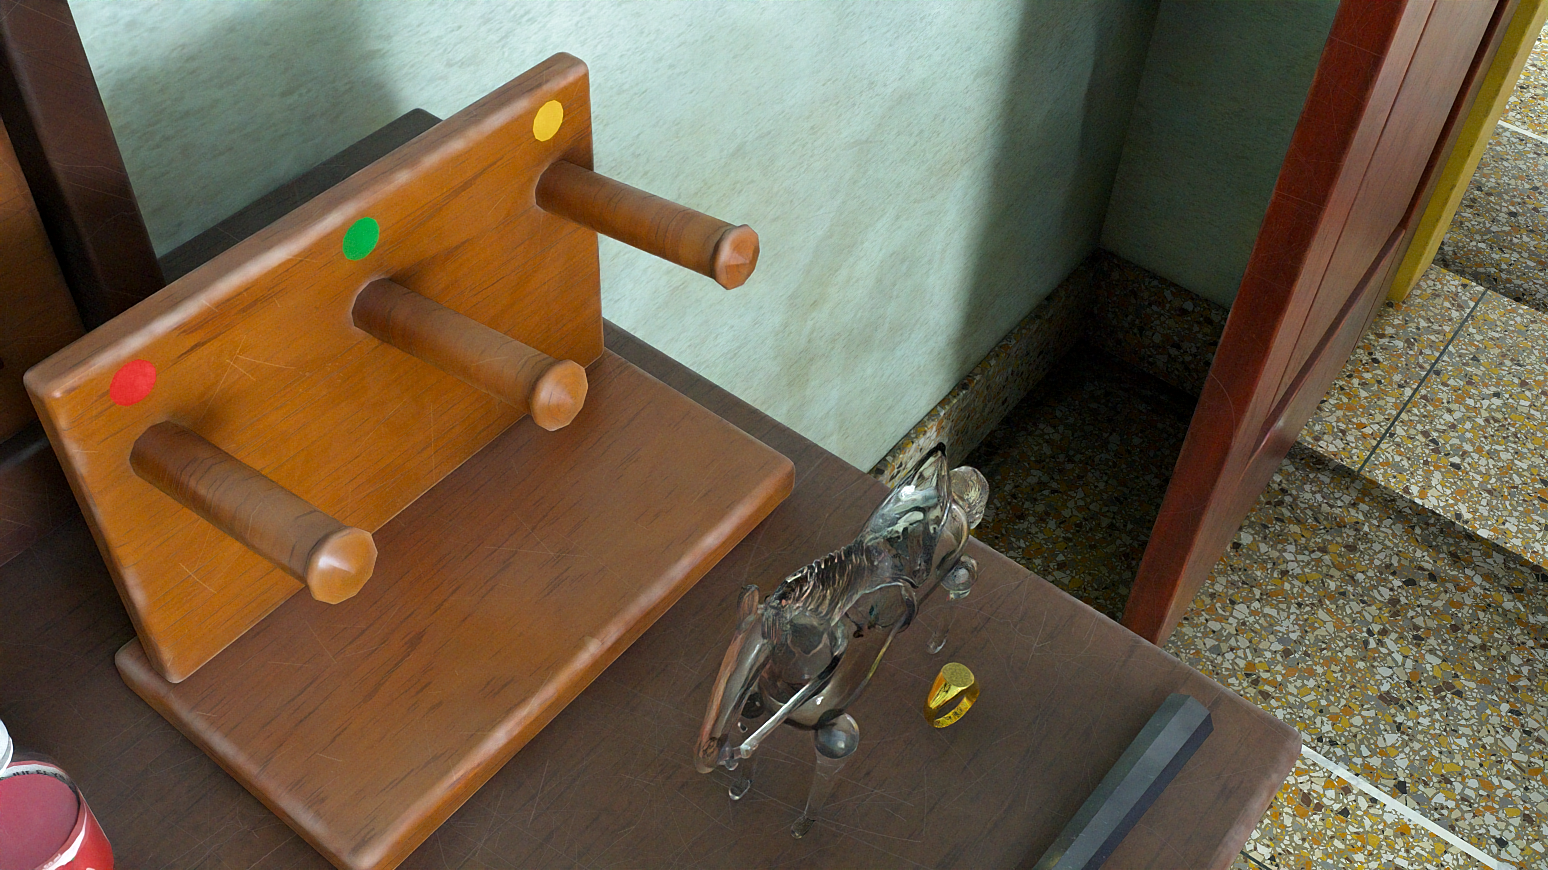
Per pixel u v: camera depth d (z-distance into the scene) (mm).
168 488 401
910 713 500
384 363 476
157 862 453
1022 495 1448
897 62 979
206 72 546
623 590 507
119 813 463
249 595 478
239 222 547
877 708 500
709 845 464
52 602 515
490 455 545
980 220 1233
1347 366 1591
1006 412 1514
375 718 469
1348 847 1208
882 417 1272
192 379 413
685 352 938
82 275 478
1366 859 1201
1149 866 466
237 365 424
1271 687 1309
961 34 1035
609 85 743
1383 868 1196
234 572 467
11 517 516
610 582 509
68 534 535
